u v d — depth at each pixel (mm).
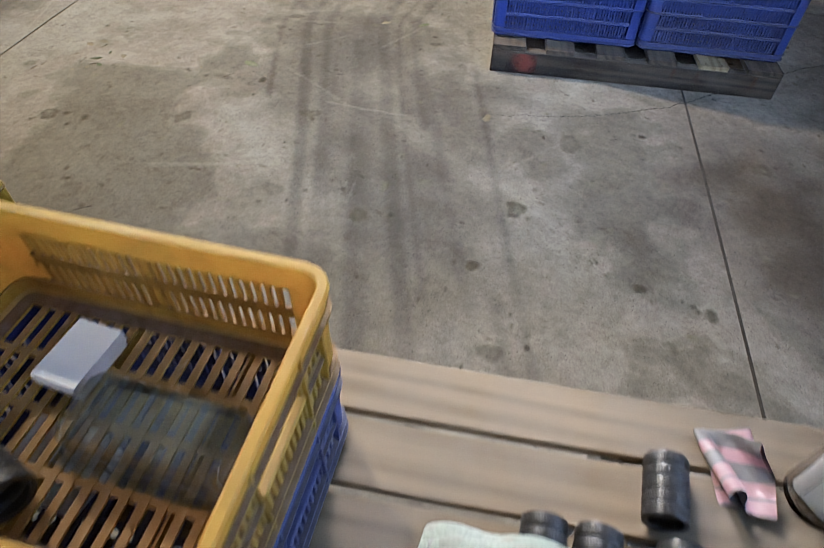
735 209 1867
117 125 2057
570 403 781
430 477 705
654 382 1411
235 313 617
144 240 555
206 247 546
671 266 1681
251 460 408
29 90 2195
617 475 714
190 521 658
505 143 2064
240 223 1736
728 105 2305
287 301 1541
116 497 520
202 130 2053
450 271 1636
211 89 2239
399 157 1984
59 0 2740
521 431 751
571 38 2349
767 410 1367
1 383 592
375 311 1529
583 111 2228
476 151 2024
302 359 498
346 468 709
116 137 2008
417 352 1446
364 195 1843
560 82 2371
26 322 688
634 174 1971
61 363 583
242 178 1879
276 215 1766
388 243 1702
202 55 2419
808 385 1419
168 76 2295
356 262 1646
